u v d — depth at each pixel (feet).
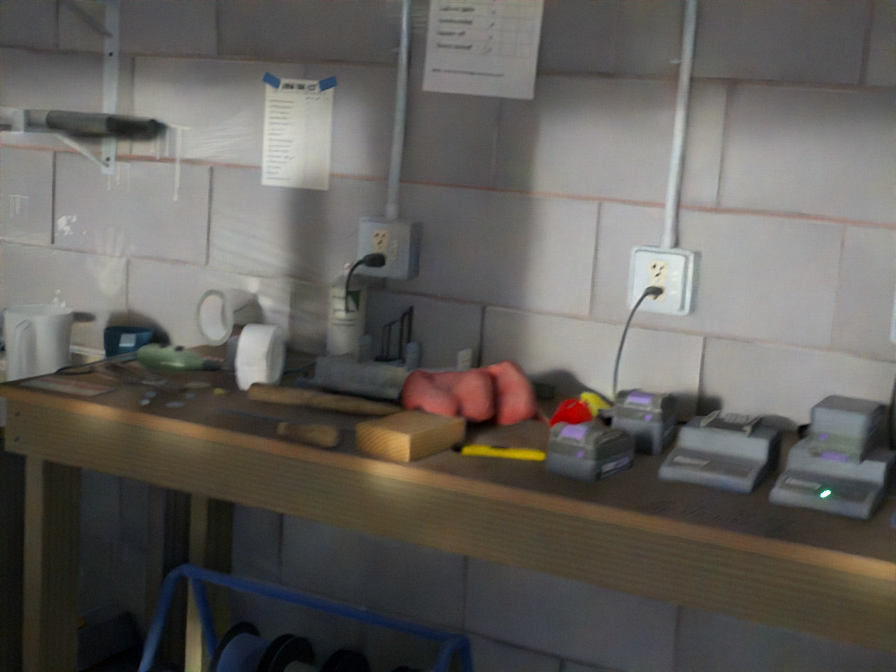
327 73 8.110
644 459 6.197
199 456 6.355
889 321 6.753
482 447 6.089
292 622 8.677
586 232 7.454
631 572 5.402
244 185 8.477
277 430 6.280
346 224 8.162
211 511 8.378
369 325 8.167
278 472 6.153
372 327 8.159
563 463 5.764
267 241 8.443
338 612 7.220
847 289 6.831
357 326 7.820
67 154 9.122
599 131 7.351
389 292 8.111
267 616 8.765
